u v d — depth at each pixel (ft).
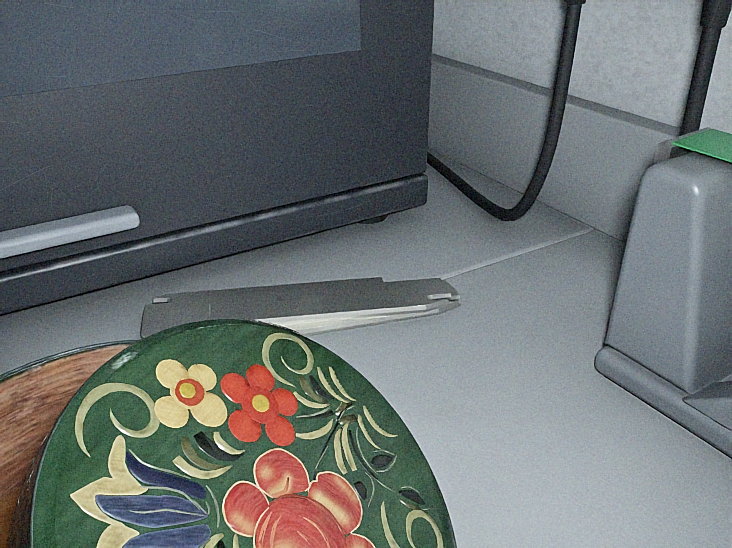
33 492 0.459
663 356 0.873
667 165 0.799
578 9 1.099
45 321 1.105
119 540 0.461
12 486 0.770
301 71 1.141
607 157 1.309
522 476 0.810
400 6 1.184
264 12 1.063
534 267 1.252
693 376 0.854
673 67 1.220
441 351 1.028
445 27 1.729
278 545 0.526
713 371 0.873
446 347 1.037
